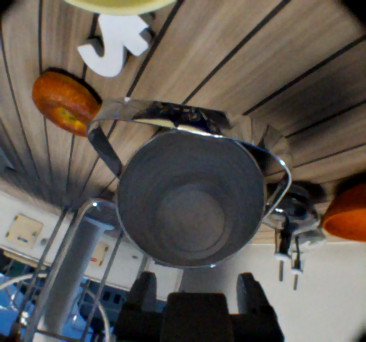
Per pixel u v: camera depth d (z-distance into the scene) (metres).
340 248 0.452
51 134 0.371
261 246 0.658
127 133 0.297
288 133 0.209
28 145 0.461
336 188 0.265
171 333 0.085
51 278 0.465
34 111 0.315
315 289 0.458
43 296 0.447
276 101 0.180
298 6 0.111
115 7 0.087
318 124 0.188
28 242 1.744
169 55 0.171
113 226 1.246
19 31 0.181
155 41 0.164
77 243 1.138
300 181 0.278
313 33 0.122
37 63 0.218
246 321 0.113
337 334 0.367
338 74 0.140
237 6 0.123
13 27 0.177
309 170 0.251
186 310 0.098
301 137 0.208
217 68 0.171
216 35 0.145
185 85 0.195
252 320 0.114
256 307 0.131
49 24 0.168
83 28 0.166
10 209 1.740
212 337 0.082
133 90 0.219
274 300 0.534
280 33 0.130
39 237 1.806
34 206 1.771
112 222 1.116
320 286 0.452
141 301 0.142
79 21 0.161
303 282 0.492
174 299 0.106
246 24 0.132
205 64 0.169
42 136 0.391
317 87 0.155
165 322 0.091
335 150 0.208
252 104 0.192
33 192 1.062
